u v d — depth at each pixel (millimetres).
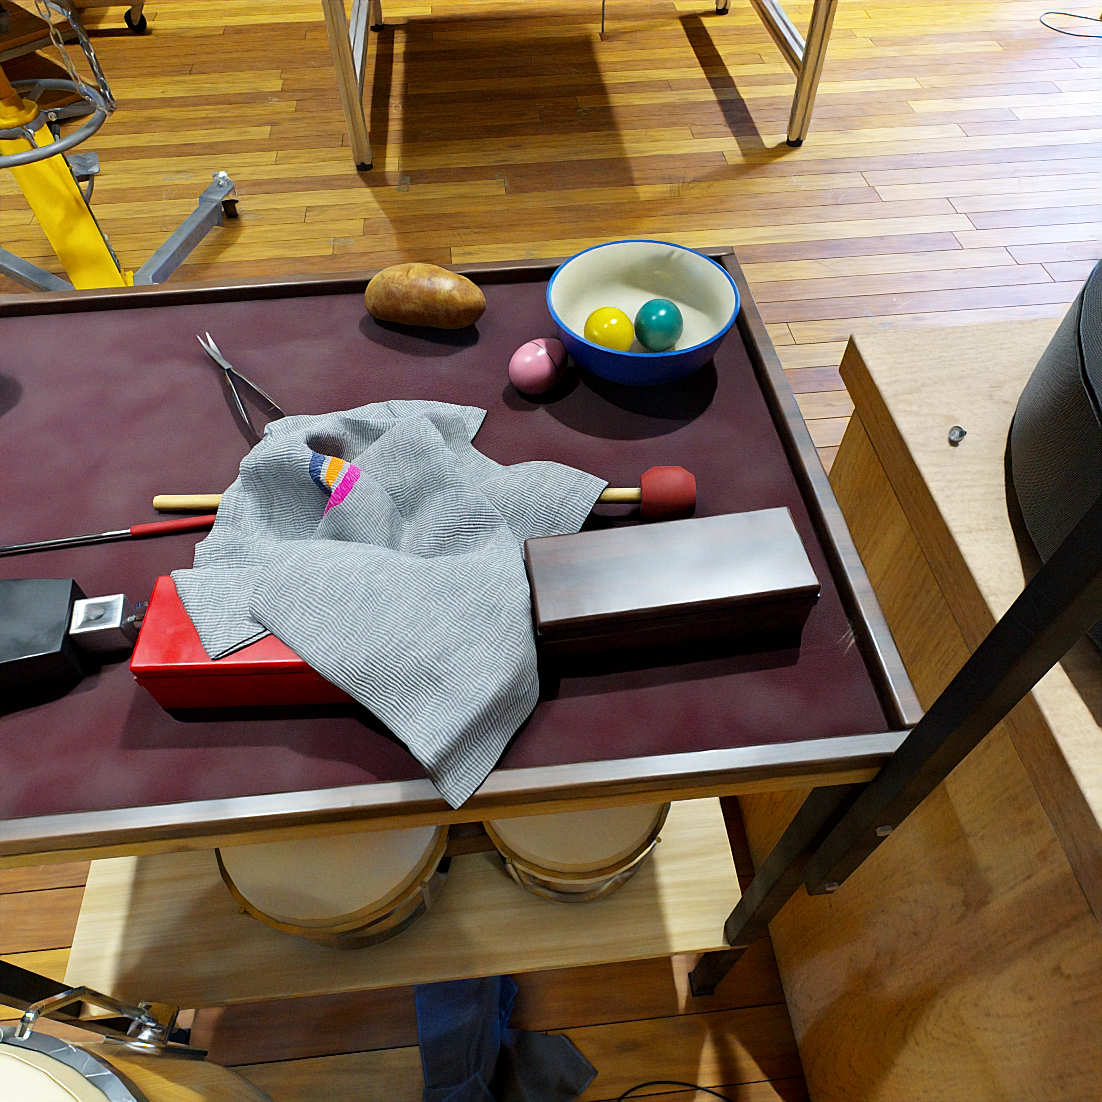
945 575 606
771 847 1107
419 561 490
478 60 2888
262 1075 1055
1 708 493
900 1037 751
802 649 512
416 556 517
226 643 457
